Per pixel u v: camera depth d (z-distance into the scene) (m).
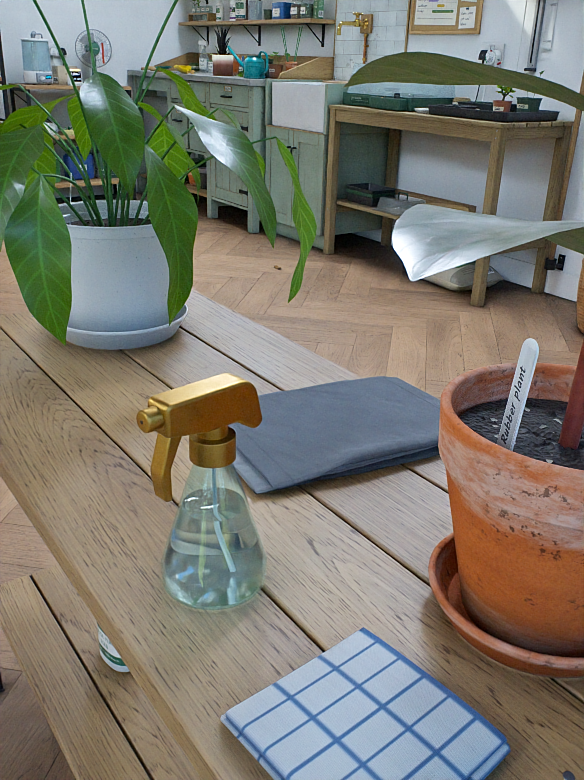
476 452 0.444
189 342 1.038
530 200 3.687
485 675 0.491
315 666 0.475
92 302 0.978
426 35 4.005
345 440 0.758
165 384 0.911
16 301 3.312
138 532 0.624
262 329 1.097
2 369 0.930
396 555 0.607
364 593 0.562
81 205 1.073
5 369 0.931
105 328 0.996
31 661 1.077
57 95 5.408
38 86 4.933
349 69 4.531
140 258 0.960
